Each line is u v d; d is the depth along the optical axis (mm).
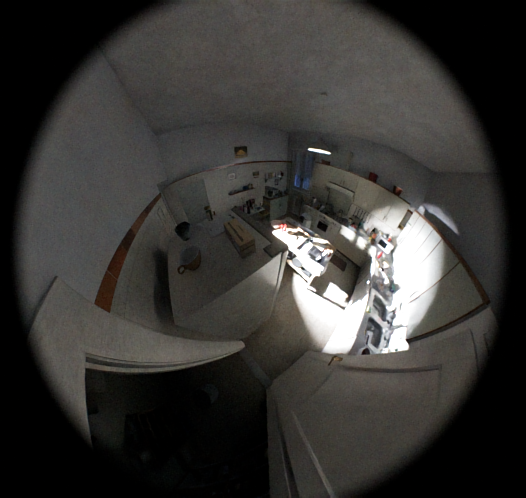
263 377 1052
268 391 806
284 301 1996
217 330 516
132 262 243
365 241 1904
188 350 307
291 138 2621
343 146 1626
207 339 569
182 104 463
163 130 794
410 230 710
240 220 652
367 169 1455
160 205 807
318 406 231
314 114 991
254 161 2594
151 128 548
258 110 1095
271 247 491
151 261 401
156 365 125
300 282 2267
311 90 436
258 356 1308
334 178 2129
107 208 125
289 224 2313
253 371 1125
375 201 1488
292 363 1186
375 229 1844
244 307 565
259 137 2192
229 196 2783
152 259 419
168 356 186
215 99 607
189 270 421
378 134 620
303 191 3480
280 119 1485
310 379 575
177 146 1243
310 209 3024
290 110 1029
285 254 527
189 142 1352
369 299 998
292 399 425
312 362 853
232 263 449
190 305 313
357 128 851
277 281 702
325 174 2276
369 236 1965
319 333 1478
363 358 330
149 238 449
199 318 334
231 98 663
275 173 3308
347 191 1925
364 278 1611
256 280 467
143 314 199
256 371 1126
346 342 838
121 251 188
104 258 103
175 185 1504
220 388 865
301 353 1286
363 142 1165
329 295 1973
